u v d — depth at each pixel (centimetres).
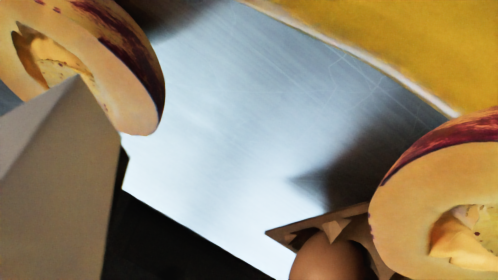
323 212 43.3
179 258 227.0
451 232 24.8
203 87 34.2
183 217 48.7
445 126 21.0
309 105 33.7
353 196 40.7
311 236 44.3
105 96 29.8
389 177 22.1
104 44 26.4
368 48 22.8
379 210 23.8
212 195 44.6
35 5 24.8
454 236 25.0
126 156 5.4
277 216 45.2
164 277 188.8
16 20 25.9
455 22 22.3
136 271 152.5
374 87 31.5
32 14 25.4
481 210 22.1
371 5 21.7
